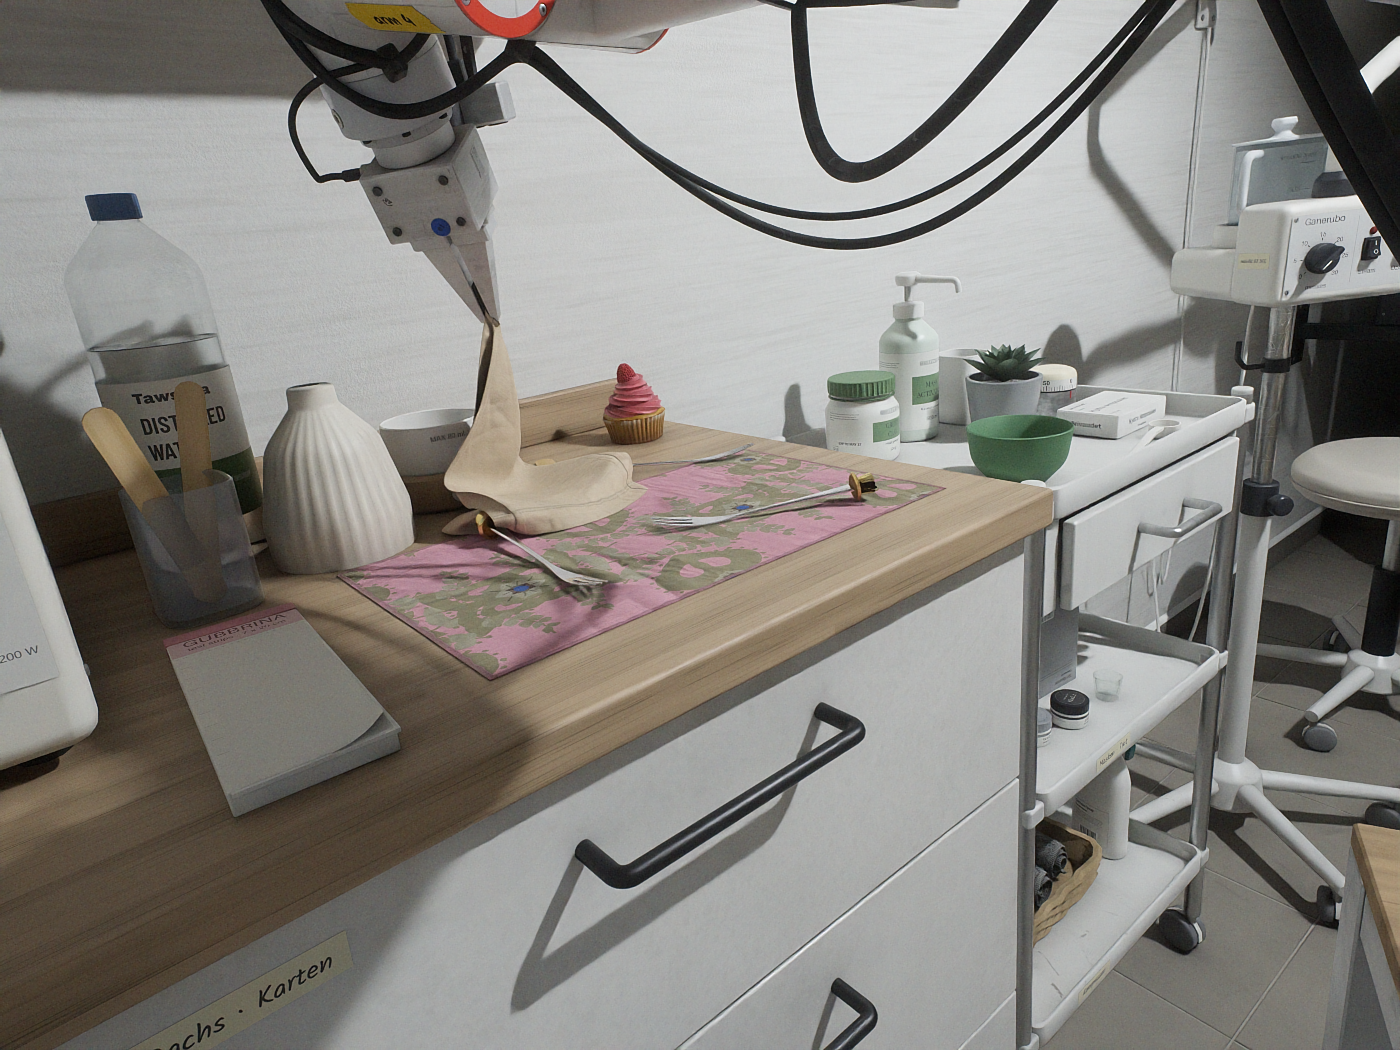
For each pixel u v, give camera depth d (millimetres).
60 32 676
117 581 677
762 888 570
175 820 383
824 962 629
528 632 521
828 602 534
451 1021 436
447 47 640
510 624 534
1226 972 1316
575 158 955
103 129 701
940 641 646
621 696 446
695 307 1095
